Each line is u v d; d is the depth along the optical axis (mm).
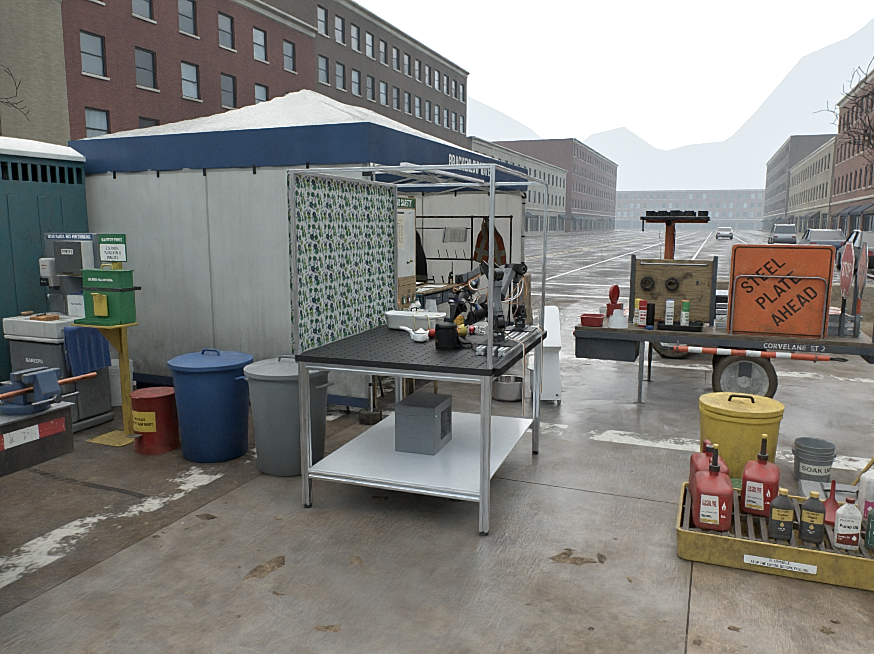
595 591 2927
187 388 4380
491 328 3262
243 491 4014
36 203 5623
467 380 3353
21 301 5547
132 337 6245
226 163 5565
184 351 6037
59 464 4445
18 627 2638
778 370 7422
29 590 2908
